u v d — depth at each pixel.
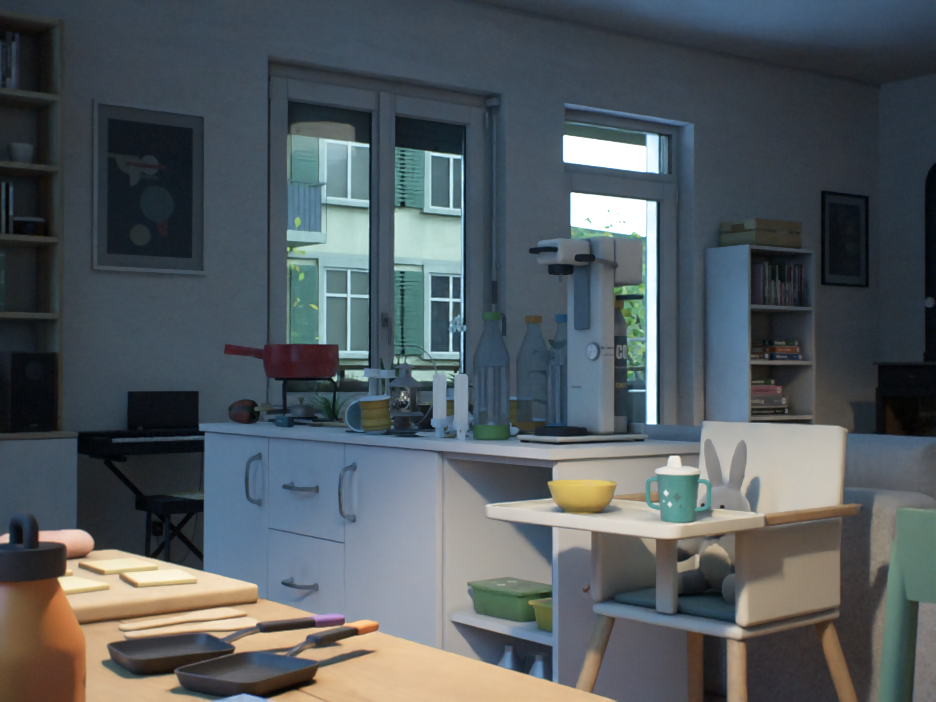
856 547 2.720
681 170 7.914
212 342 5.972
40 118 5.455
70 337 5.586
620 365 2.989
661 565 2.407
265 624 1.165
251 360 6.087
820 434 2.541
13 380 5.099
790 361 7.807
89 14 5.657
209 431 3.900
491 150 7.088
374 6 6.514
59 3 5.581
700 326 7.851
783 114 8.318
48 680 0.700
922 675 2.596
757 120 8.173
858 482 2.871
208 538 3.920
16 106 5.407
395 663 1.126
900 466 2.781
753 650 2.933
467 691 1.028
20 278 5.443
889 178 8.823
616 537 2.551
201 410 5.936
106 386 5.676
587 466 2.749
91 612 1.302
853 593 2.725
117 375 5.706
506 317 6.980
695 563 2.712
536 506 2.480
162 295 5.833
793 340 7.944
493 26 6.955
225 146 6.025
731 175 8.028
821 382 8.504
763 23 7.329
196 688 1.021
